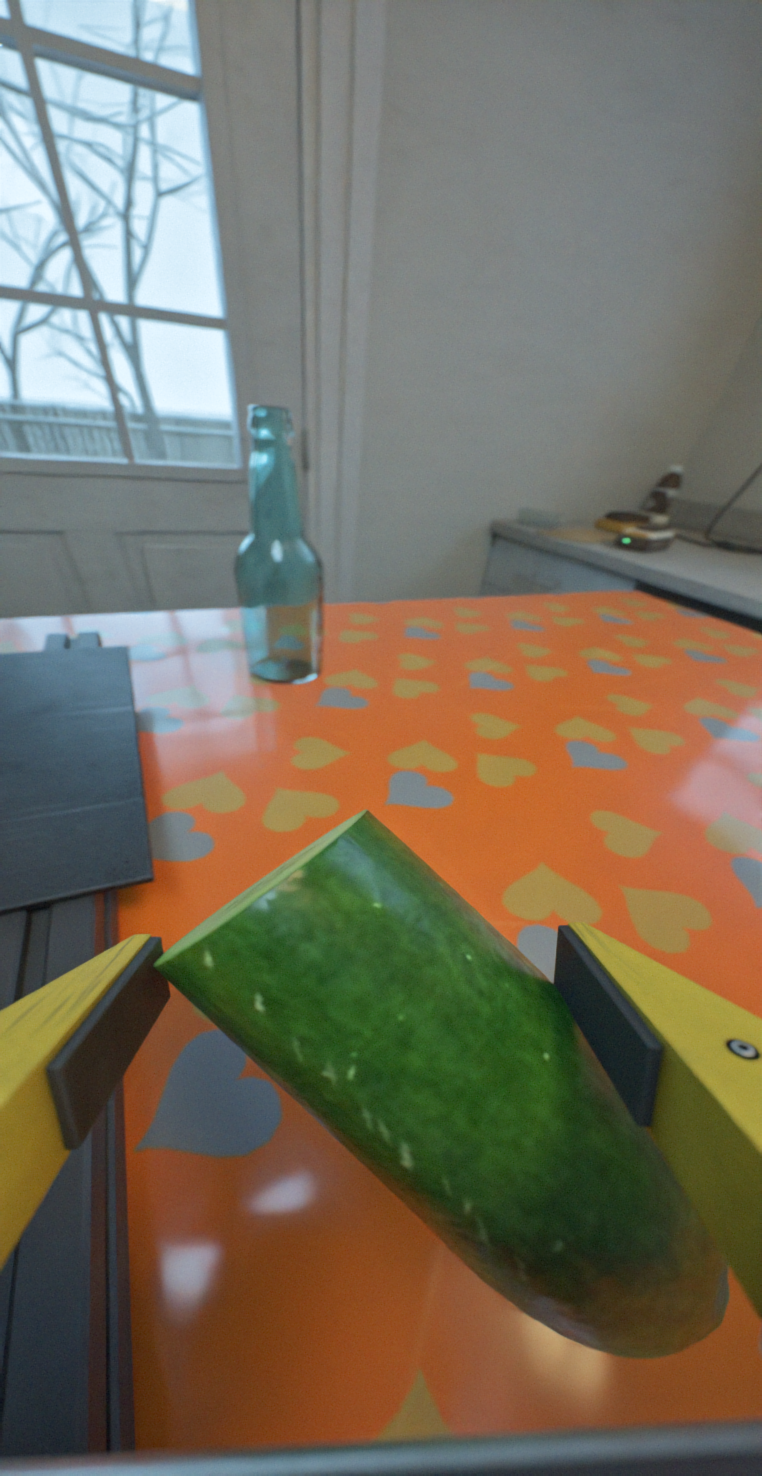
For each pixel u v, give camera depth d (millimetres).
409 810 313
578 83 791
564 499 1358
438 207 844
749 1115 53
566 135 831
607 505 1421
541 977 95
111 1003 76
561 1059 79
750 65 843
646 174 903
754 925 255
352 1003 69
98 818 232
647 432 1291
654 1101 67
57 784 251
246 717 396
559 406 1164
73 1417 97
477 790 336
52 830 224
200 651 500
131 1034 81
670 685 512
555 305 1009
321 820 299
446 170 814
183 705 405
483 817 313
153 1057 183
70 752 275
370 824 94
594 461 1303
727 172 941
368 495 1169
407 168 798
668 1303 68
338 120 732
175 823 288
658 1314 68
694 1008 70
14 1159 57
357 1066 68
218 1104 172
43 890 196
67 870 205
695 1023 67
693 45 803
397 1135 68
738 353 1215
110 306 806
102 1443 101
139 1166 157
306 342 919
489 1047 73
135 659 473
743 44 821
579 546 1070
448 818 309
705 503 1361
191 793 312
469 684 479
